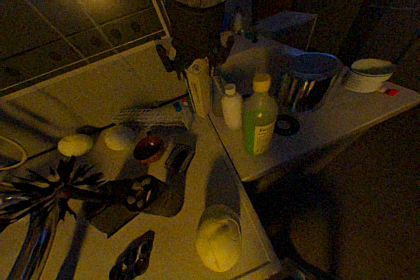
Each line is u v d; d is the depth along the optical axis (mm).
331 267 807
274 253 276
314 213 982
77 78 516
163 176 449
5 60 419
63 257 361
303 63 435
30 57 433
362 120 417
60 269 344
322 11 1866
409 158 1064
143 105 688
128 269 313
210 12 145
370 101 453
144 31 483
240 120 464
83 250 360
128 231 365
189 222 346
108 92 588
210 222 253
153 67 579
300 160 568
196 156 470
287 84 446
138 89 623
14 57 421
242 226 316
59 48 441
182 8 140
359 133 584
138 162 512
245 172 396
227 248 229
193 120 592
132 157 535
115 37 467
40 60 445
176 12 147
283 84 462
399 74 1372
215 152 463
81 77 518
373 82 363
